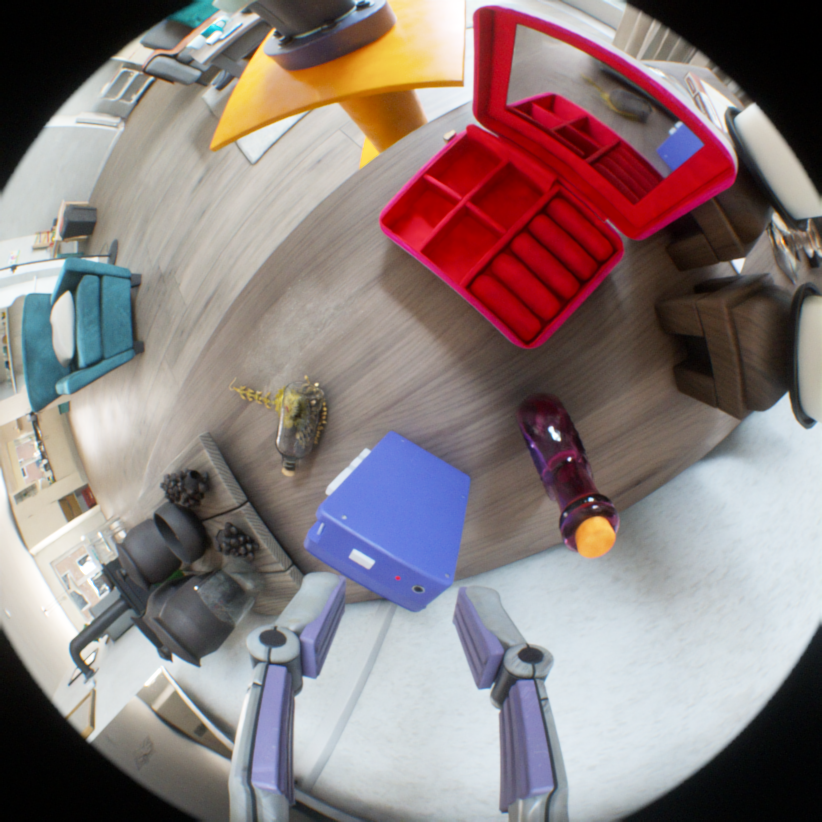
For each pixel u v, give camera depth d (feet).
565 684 0.430
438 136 0.587
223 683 0.964
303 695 0.785
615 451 0.722
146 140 2.631
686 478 0.716
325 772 0.340
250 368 0.982
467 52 1.356
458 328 0.756
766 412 0.494
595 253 0.533
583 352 0.680
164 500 1.305
